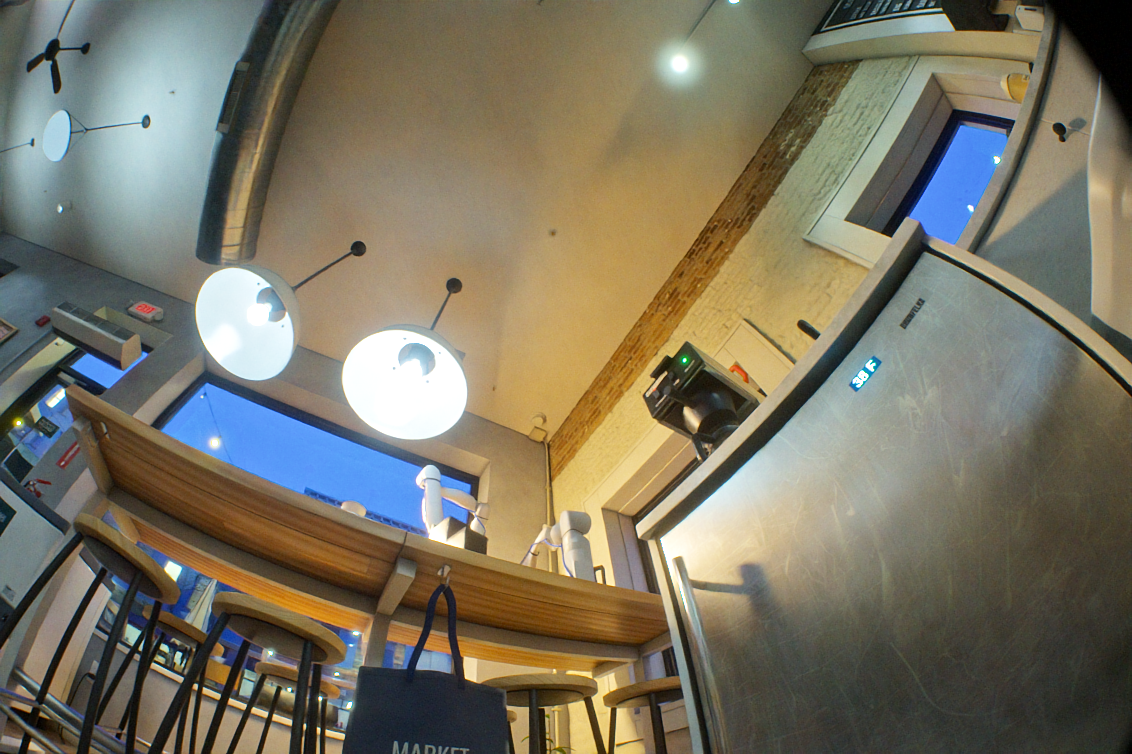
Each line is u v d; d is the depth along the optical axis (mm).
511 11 1413
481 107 1899
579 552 1212
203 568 1079
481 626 1202
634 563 2217
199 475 740
